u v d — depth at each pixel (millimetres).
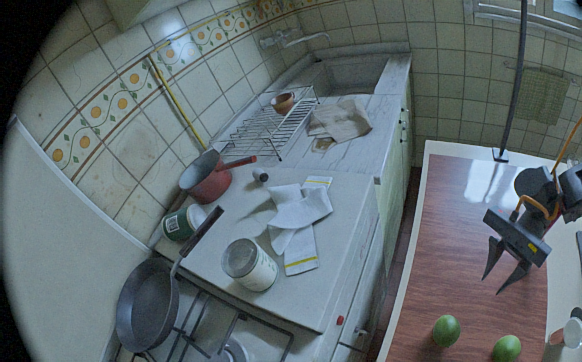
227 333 377
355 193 495
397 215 1129
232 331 412
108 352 406
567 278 373
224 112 783
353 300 522
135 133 495
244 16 722
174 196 658
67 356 271
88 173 386
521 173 290
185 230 512
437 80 1072
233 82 784
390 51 1028
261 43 842
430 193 668
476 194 616
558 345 270
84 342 333
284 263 432
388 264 1102
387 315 1122
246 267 356
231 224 543
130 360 404
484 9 649
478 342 393
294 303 385
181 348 408
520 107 879
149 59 461
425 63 1021
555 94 698
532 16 527
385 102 718
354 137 634
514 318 389
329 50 1143
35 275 234
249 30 771
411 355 429
